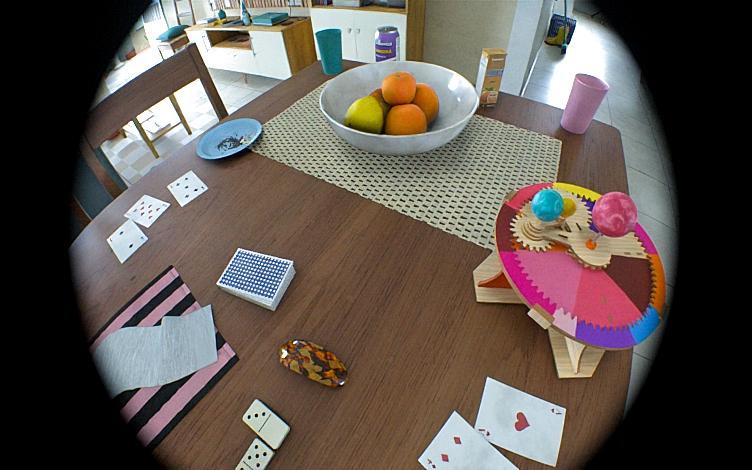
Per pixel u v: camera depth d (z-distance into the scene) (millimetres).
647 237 266
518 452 228
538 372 272
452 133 410
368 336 309
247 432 251
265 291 330
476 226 398
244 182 490
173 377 279
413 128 447
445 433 244
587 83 515
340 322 320
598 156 495
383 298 337
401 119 444
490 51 533
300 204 447
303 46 2236
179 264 383
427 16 1759
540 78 2496
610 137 537
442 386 272
